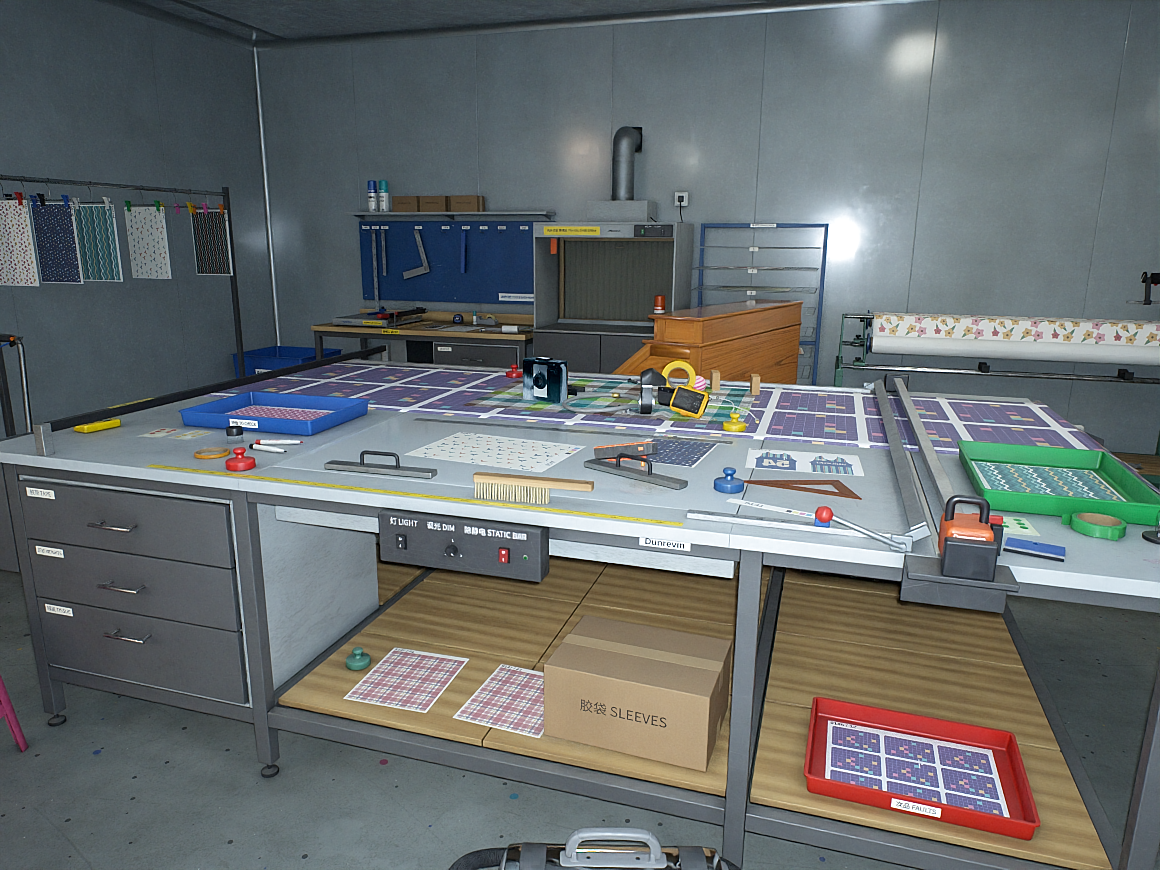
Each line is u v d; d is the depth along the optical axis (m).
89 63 4.743
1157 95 4.447
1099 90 4.521
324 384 3.281
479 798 2.170
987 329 4.577
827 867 1.939
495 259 5.816
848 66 4.872
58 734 2.437
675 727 1.934
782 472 2.079
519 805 2.144
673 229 4.776
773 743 2.046
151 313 5.319
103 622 2.294
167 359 5.479
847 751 2.009
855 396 3.101
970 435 2.488
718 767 1.952
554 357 5.163
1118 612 3.287
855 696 2.260
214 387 2.778
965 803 1.826
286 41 5.918
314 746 2.387
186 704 2.284
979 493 1.854
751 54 5.019
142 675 2.295
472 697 2.242
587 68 5.337
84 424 2.450
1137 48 4.427
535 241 5.056
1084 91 4.544
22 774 2.255
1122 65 4.465
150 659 2.270
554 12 5.148
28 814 2.099
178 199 5.460
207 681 2.222
